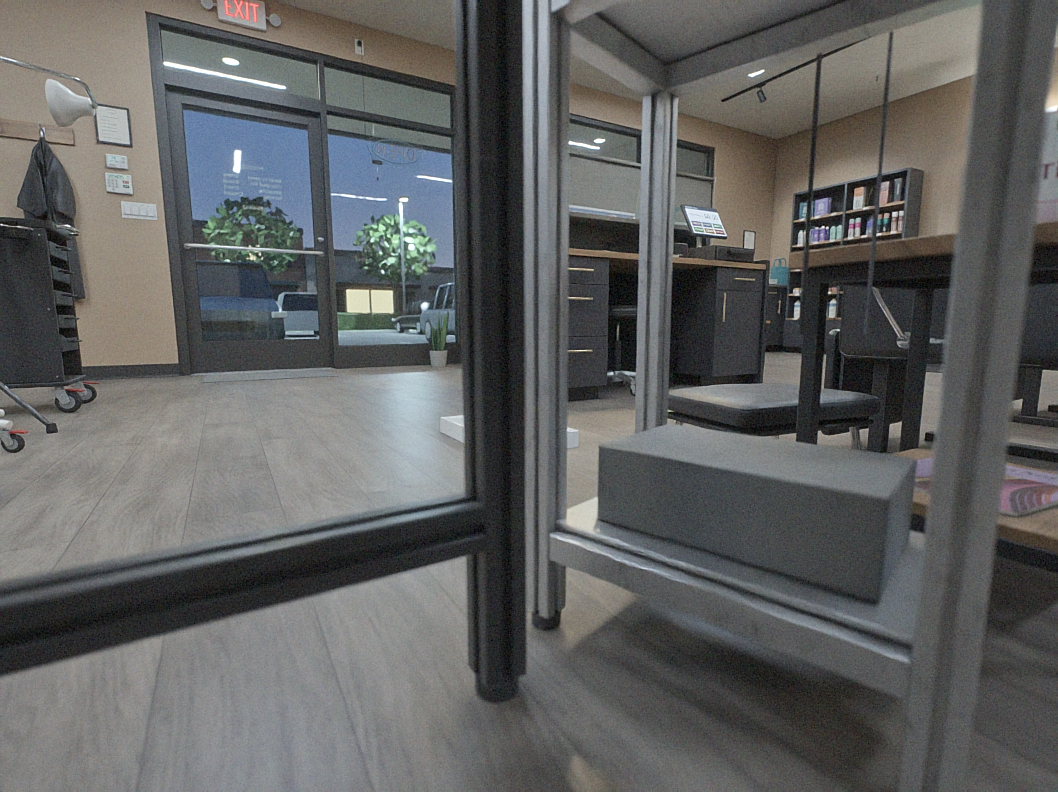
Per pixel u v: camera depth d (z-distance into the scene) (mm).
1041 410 2422
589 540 652
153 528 1052
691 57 757
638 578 587
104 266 3767
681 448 657
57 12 3491
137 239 3843
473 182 495
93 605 367
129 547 963
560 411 669
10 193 3479
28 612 349
